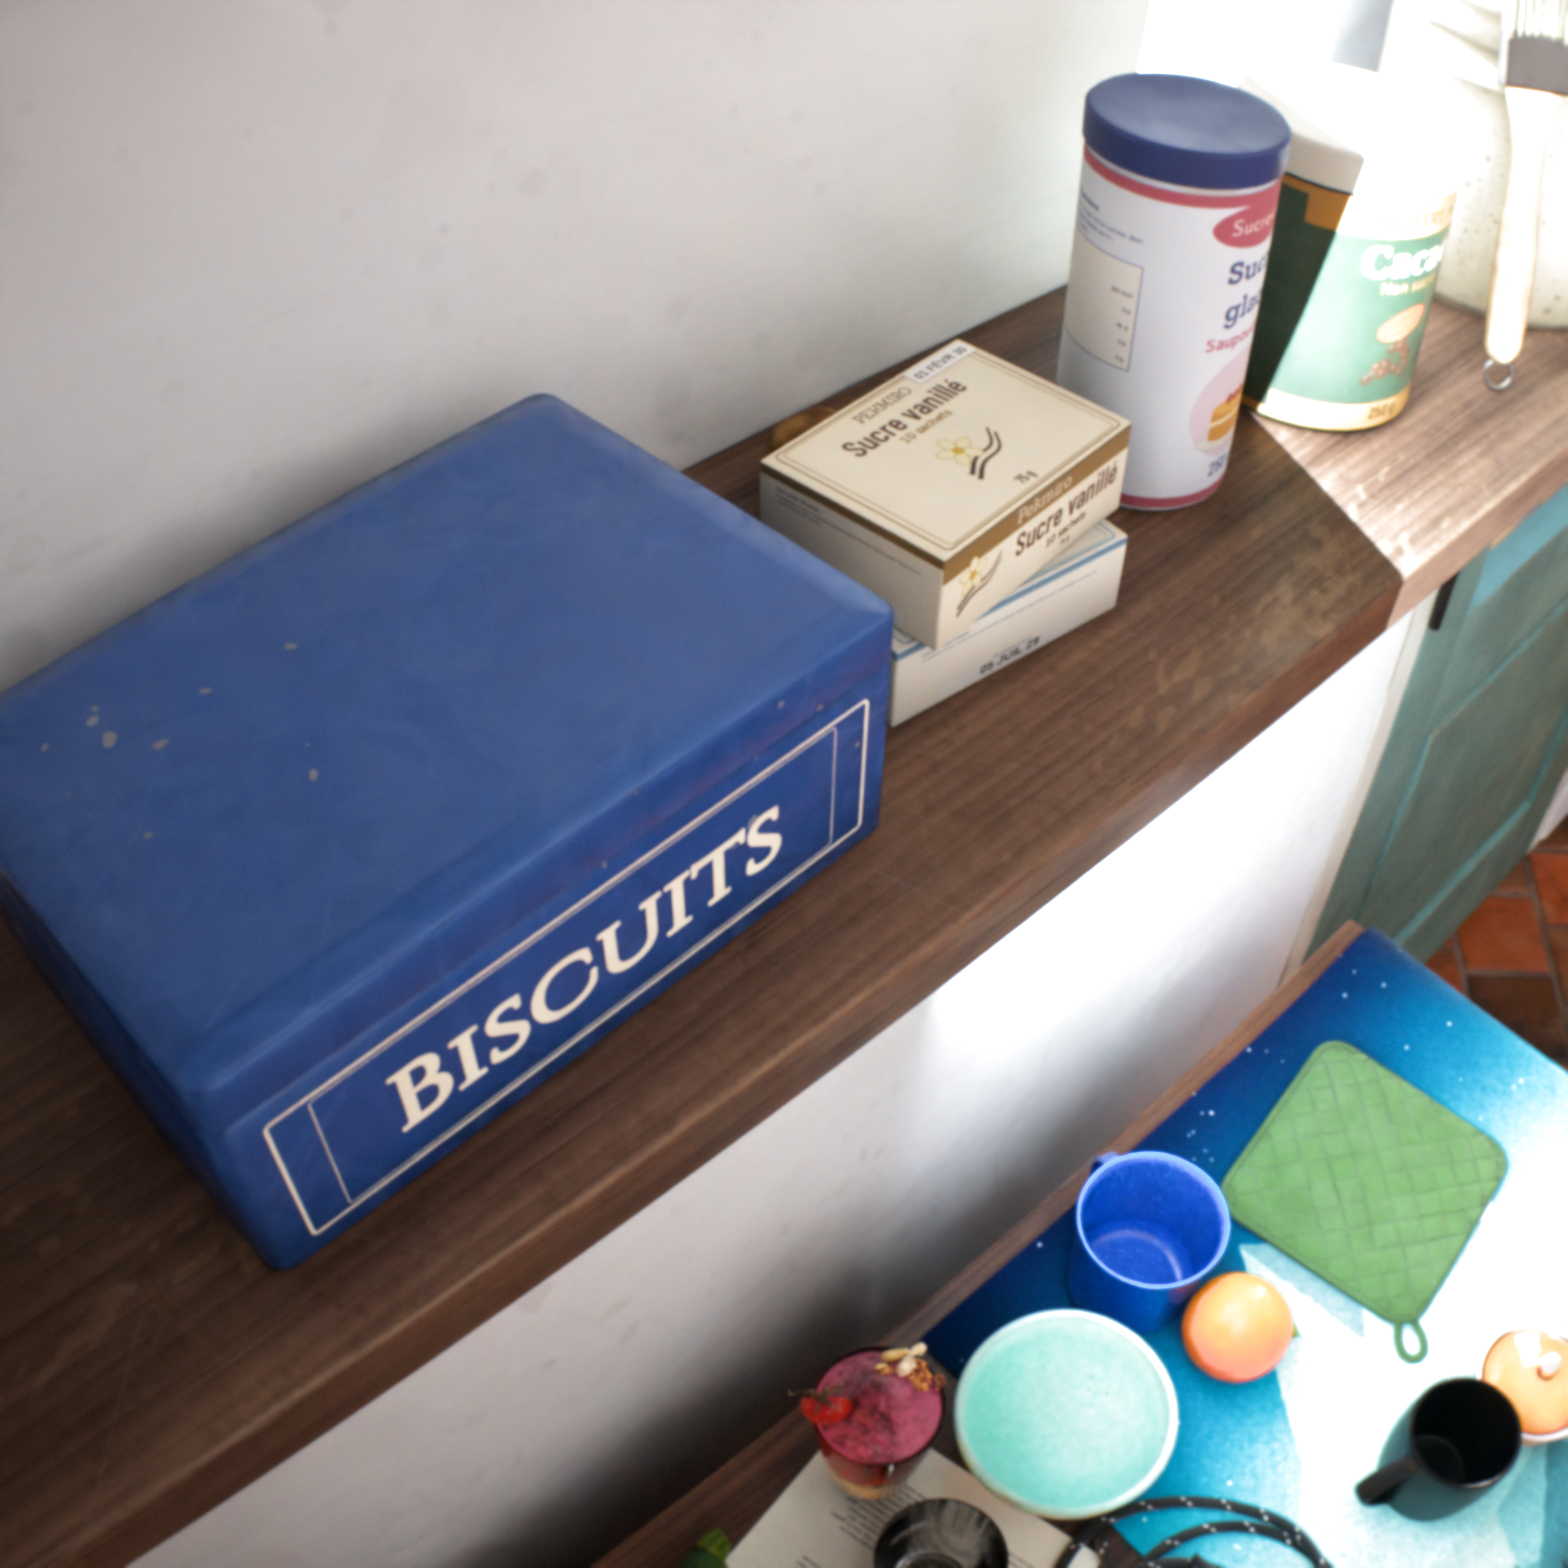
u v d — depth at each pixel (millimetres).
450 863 374
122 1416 365
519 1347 964
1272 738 1256
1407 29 655
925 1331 1176
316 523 459
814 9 523
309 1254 395
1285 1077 1317
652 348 571
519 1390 1001
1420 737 1599
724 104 524
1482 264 686
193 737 401
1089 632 554
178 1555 831
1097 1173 1146
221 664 419
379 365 494
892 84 570
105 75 372
